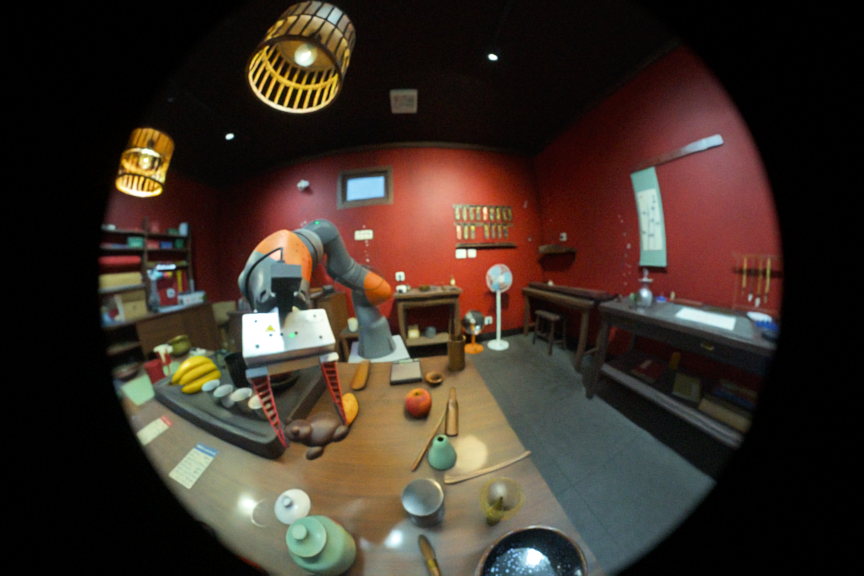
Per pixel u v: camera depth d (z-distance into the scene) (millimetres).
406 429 339
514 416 1009
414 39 620
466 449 278
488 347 2128
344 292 1979
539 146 1936
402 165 1981
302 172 1788
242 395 259
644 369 710
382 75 910
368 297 847
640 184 839
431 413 391
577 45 470
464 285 2219
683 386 416
